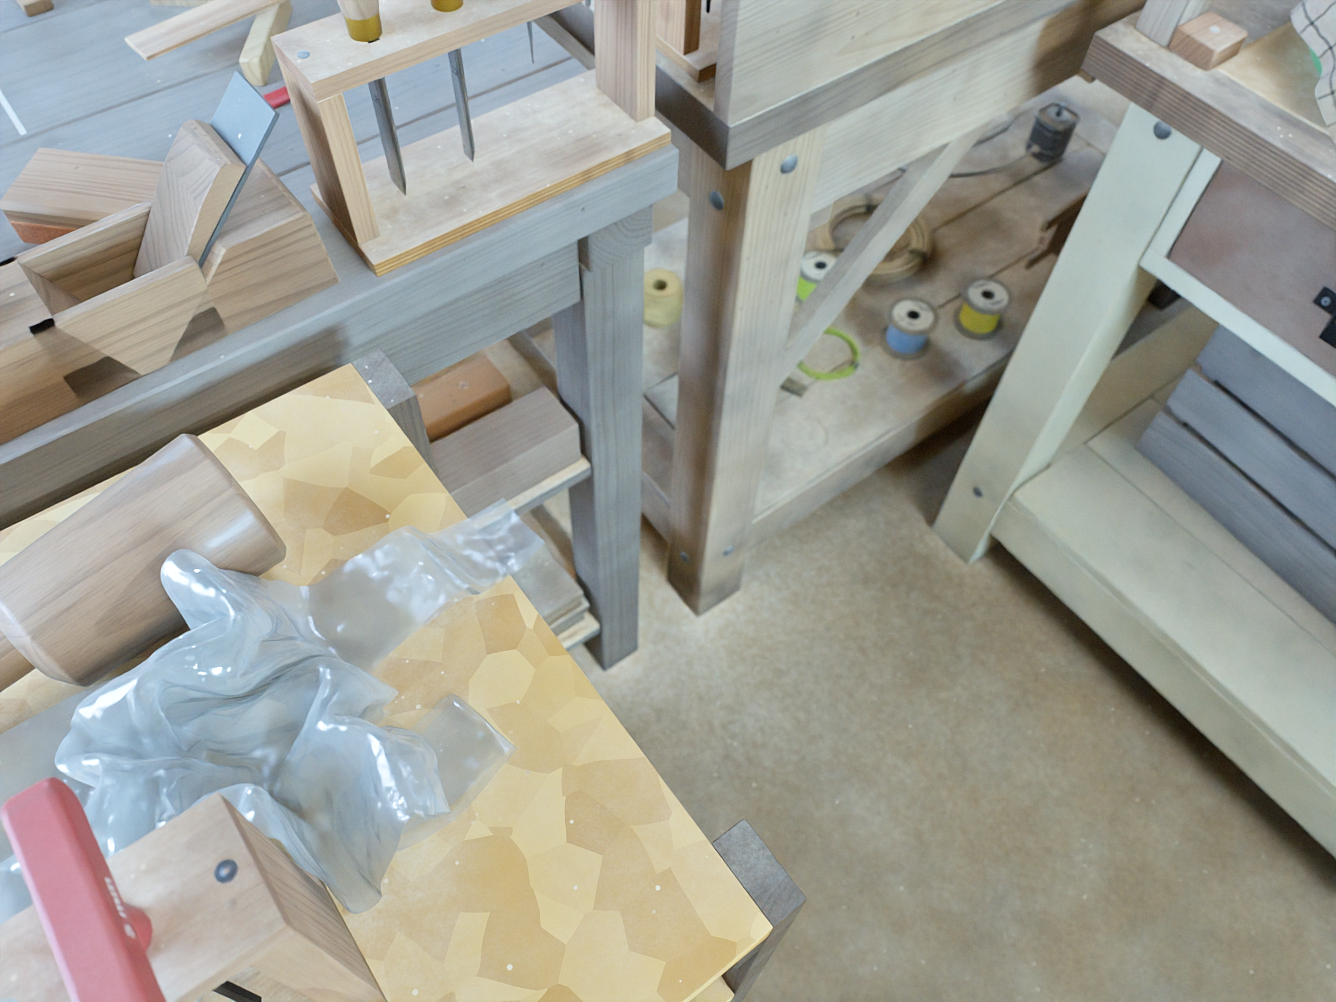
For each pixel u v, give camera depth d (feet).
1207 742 4.606
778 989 4.002
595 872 1.507
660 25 2.577
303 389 1.996
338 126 1.934
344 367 2.029
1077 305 3.688
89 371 1.915
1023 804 4.429
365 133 2.429
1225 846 4.352
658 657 4.769
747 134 2.541
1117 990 4.031
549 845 1.527
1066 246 3.597
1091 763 4.538
